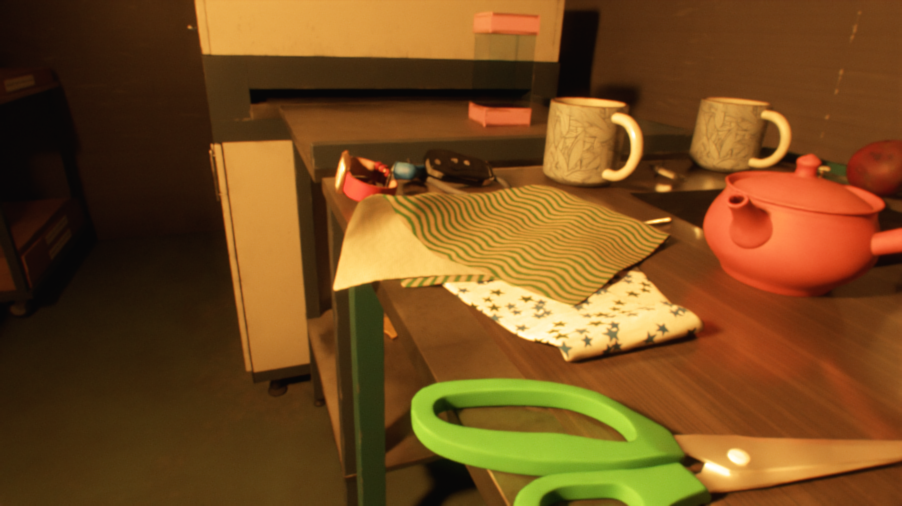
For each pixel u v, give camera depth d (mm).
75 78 2355
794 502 183
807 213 309
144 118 2522
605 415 216
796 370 260
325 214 1375
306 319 1403
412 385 1154
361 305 597
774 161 631
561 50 1843
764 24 1110
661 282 353
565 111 549
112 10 2303
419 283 336
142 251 2550
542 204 454
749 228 319
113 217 2649
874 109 926
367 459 696
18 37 2218
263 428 1441
